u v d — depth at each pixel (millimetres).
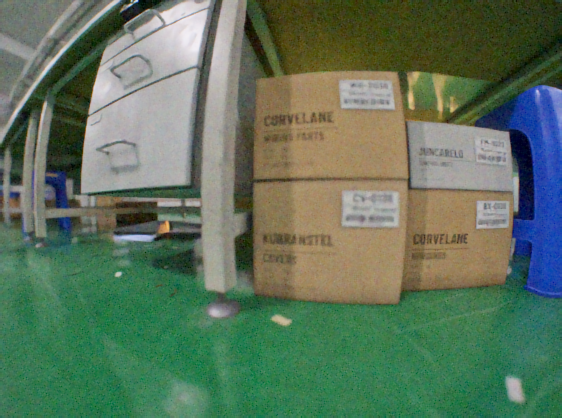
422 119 985
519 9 193
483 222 295
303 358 188
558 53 216
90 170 349
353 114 297
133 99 307
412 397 117
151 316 245
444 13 305
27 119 567
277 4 367
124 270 416
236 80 283
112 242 718
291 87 316
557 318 135
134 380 127
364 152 296
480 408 83
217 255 268
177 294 331
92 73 491
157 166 292
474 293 280
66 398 80
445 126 306
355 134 298
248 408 122
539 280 212
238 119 448
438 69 537
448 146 308
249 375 161
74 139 1052
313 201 320
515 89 483
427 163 320
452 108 789
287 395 138
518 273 316
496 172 285
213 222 268
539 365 90
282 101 320
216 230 267
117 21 321
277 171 328
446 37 383
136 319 229
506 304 216
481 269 298
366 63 591
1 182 1574
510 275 317
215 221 267
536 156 236
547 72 321
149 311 258
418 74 596
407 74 612
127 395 108
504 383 94
